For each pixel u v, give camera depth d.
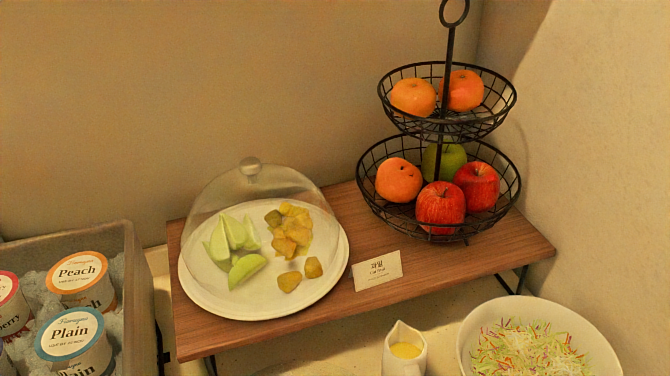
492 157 0.841
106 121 0.690
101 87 0.661
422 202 0.676
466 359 0.671
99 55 0.637
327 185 0.881
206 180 0.796
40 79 0.631
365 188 0.841
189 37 0.660
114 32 0.627
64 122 0.672
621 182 0.583
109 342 0.531
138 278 0.588
